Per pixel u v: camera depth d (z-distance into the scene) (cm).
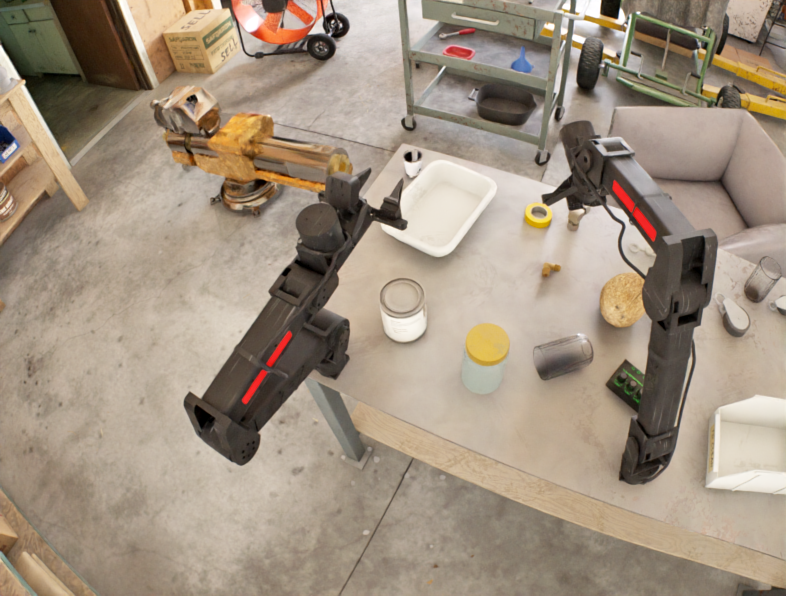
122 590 141.2
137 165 275.5
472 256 106.2
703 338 89.1
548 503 131.8
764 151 139.5
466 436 84.4
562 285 100.0
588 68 254.5
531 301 98.5
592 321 94.5
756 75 271.8
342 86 296.2
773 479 62.8
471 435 84.4
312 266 75.0
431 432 85.5
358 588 141.6
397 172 123.2
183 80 329.6
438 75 262.6
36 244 248.7
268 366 67.2
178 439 175.8
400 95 284.5
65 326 211.5
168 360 196.1
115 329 207.6
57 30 316.4
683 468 75.2
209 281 217.6
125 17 274.7
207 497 162.3
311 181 205.3
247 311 206.4
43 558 136.3
